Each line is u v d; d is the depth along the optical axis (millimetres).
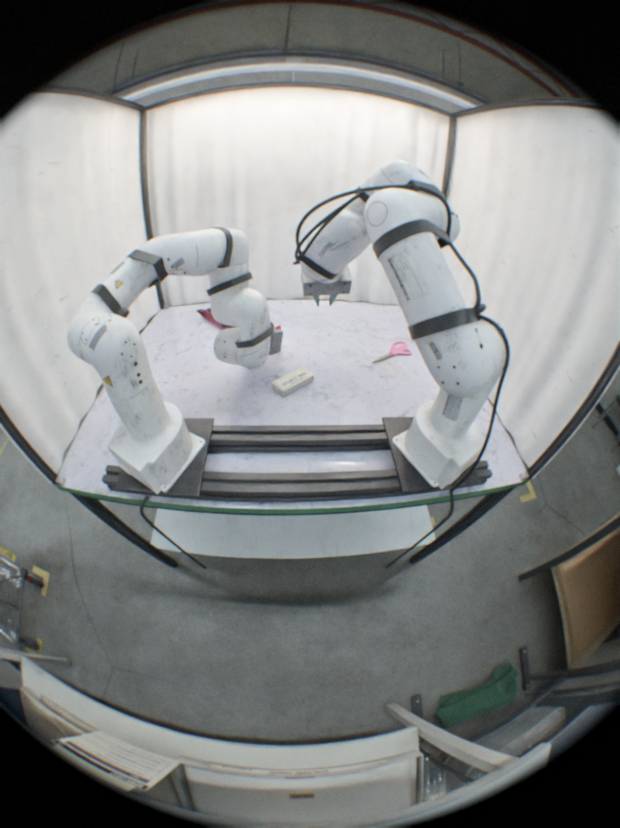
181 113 429
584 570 661
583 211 215
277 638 830
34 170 155
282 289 1037
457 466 396
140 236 738
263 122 524
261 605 931
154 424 382
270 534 952
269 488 446
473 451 413
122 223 602
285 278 1002
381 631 853
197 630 810
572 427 365
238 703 587
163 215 744
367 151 619
